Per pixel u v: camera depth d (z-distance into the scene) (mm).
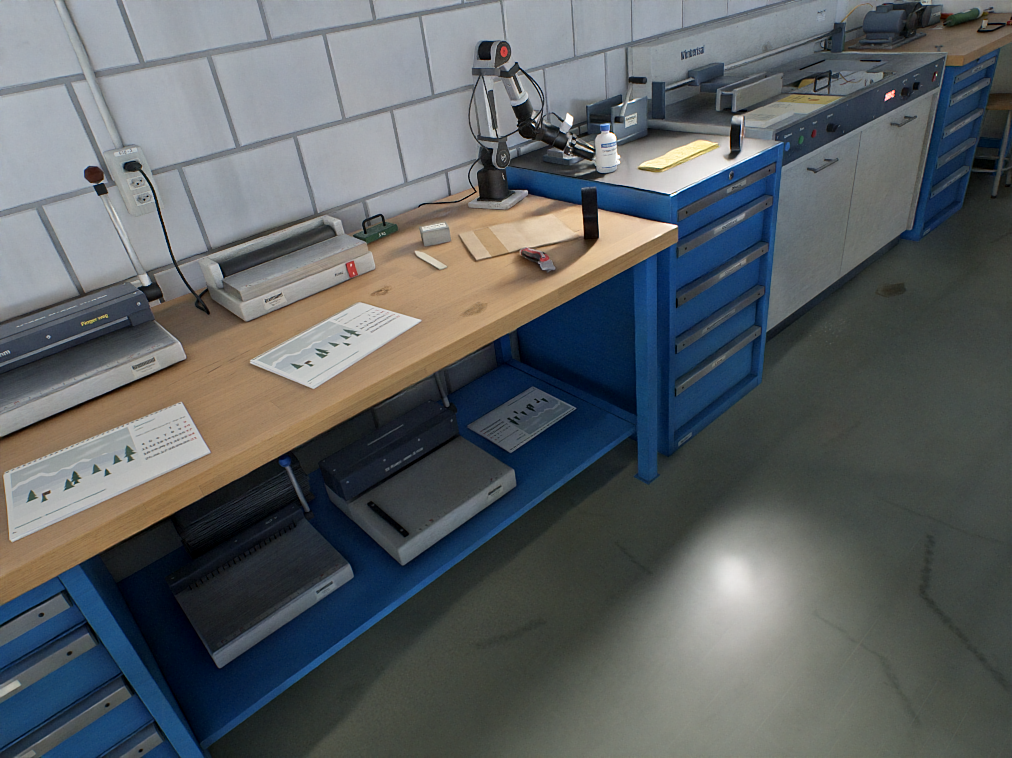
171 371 1409
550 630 1764
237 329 1544
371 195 2076
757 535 1952
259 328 1535
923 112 3076
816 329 2869
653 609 1781
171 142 1657
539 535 2054
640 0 2554
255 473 1922
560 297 1543
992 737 1414
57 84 1477
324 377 1303
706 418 2379
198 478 1097
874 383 2499
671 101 2774
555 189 2131
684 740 1484
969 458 2113
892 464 2131
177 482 1083
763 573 1836
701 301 2152
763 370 2657
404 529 1734
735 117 2036
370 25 1899
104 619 1101
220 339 1511
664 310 2008
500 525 1821
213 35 1642
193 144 1691
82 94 1507
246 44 1703
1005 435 2181
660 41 2552
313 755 1556
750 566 1861
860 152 2774
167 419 1241
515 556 1994
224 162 1754
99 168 1457
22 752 1084
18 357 1369
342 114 1930
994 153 4180
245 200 1821
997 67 3986
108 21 1495
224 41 1662
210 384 1342
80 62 1473
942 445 2177
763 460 2218
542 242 1756
